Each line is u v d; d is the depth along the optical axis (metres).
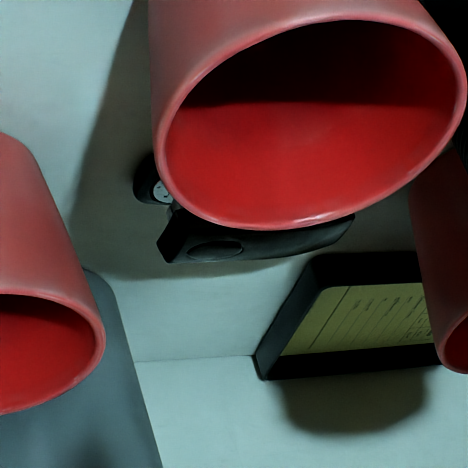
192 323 0.604
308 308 0.576
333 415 0.652
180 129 0.346
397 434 0.657
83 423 0.454
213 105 0.374
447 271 0.480
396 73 0.357
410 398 0.678
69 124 0.432
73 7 0.377
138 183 0.465
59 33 0.386
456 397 0.690
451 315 0.469
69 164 0.454
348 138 0.370
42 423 0.448
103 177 0.468
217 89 0.380
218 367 0.649
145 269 0.542
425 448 0.656
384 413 0.664
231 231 0.451
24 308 0.448
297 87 0.386
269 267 0.571
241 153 0.368
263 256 0.477
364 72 0.371
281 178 0.368
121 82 0.418
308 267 0.573
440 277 0.484
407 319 0.656
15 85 0.404
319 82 0.383
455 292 0.470
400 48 0.351
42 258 0.374
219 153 0.362
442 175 0.507
